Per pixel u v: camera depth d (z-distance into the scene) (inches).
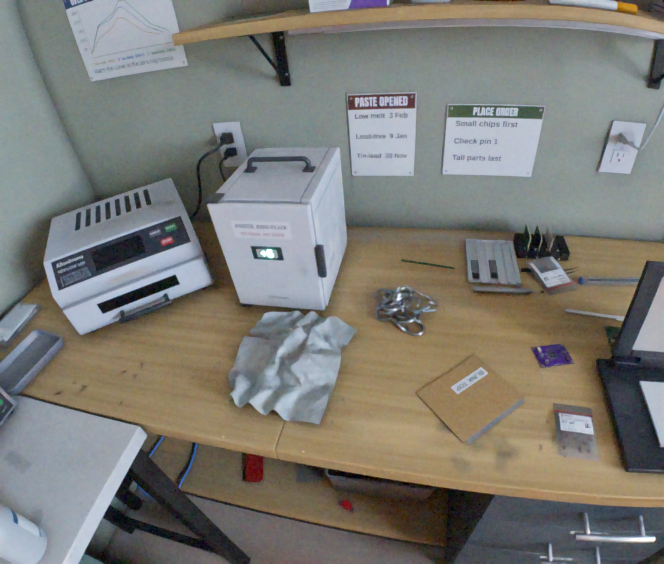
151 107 36.58
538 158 31.80
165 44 31.95
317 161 29.05
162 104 36.14
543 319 27.79
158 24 30.83
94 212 34.33
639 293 20.39
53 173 39.76
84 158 42.57
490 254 33.83
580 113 28.50
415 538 40.17
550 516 23.35
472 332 27.64
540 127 29.96
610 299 28.46
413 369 25.80
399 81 30.39
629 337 21.96
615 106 27.38
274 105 34.04
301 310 31.28
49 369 29.17
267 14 25.62
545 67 27.02
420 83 30.13
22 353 30.74
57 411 26.00
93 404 26.23
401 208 38.20
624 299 28.27
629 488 18.23
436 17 20.29
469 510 29.92
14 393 27.32
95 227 32.01
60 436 24.41
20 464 22.93
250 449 23.25
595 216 33.86
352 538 49.08
